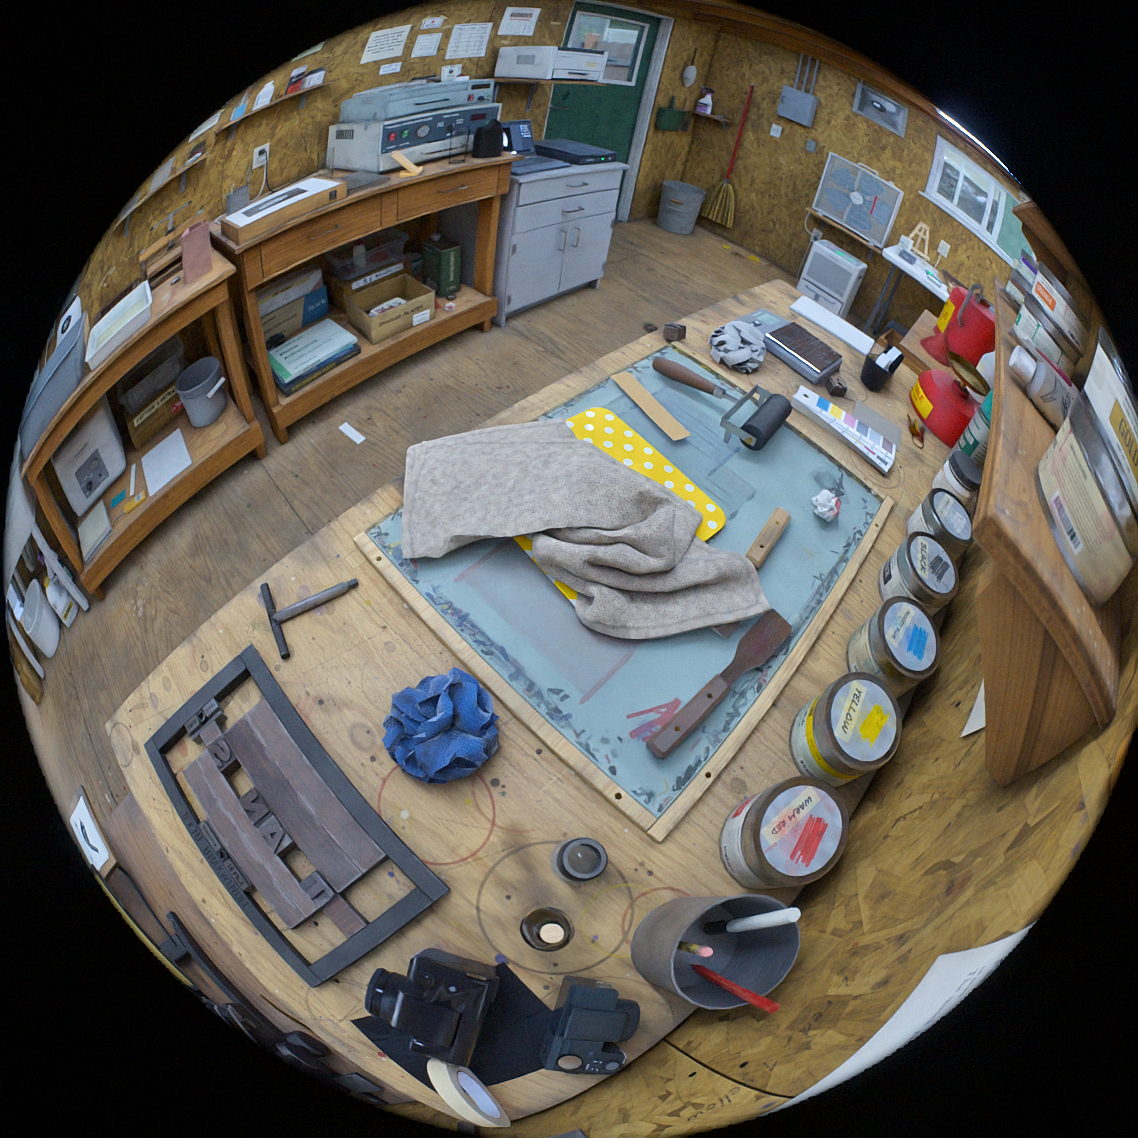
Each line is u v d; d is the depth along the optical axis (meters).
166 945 0.345
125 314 0.943
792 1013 0.229
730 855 0.409
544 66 1.391
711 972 0.321
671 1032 0.328
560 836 0.426
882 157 2.014
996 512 0.174
